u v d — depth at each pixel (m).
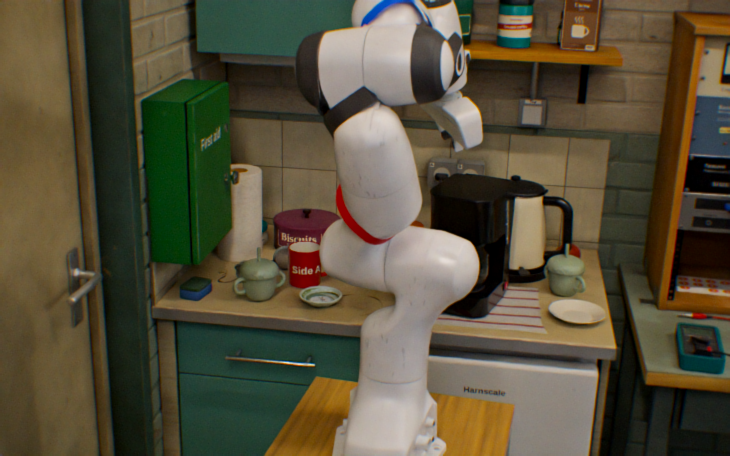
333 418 1.674
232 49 2.198
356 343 2.096
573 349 1.989
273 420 2.195
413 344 1.491
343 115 1.282
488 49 2.238
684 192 2.149
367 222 1.362
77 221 1.909
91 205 1.916
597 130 2.434
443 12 1.679
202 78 2.338
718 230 2.163
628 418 2.605
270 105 2.544
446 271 1.416
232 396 2.190
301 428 1.640
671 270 2.215
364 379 1.534
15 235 1.669
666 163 2.267
